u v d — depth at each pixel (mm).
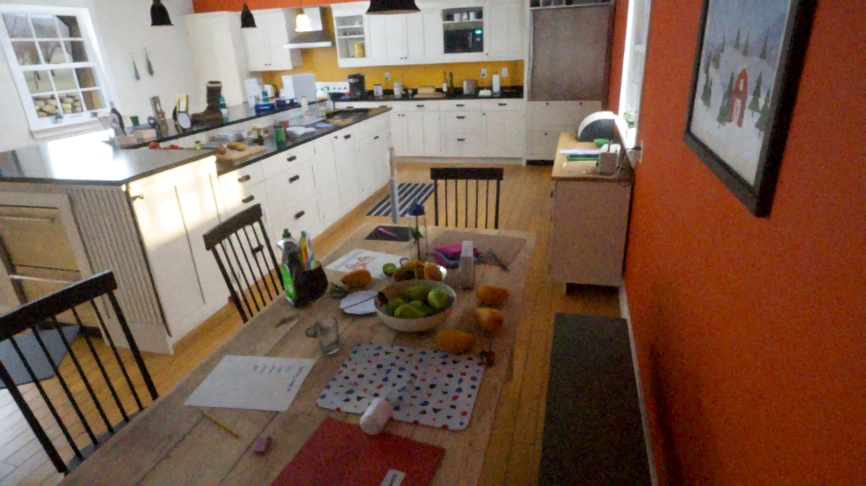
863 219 600
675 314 1594
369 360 1374
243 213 2153
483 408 1178
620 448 1440
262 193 3511
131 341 1668
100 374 2669
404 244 2174
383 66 7256
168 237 2725
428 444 1074
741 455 946
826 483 643
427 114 6725
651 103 2409
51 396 2511
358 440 1095
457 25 6752
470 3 6287
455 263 1922
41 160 2977
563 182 2973
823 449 656
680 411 1444
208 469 1043
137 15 6447
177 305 2819
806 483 694
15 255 2899
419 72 7145
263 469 1036
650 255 2155
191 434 1143
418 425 1135
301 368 1359
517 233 2231
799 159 783
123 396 2484
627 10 4055
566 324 2078
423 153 6954
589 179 2904
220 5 7232
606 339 1961
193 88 7475
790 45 788
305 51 7497
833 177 676
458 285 1782
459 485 975
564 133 4260
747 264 982
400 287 1638
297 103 5446
